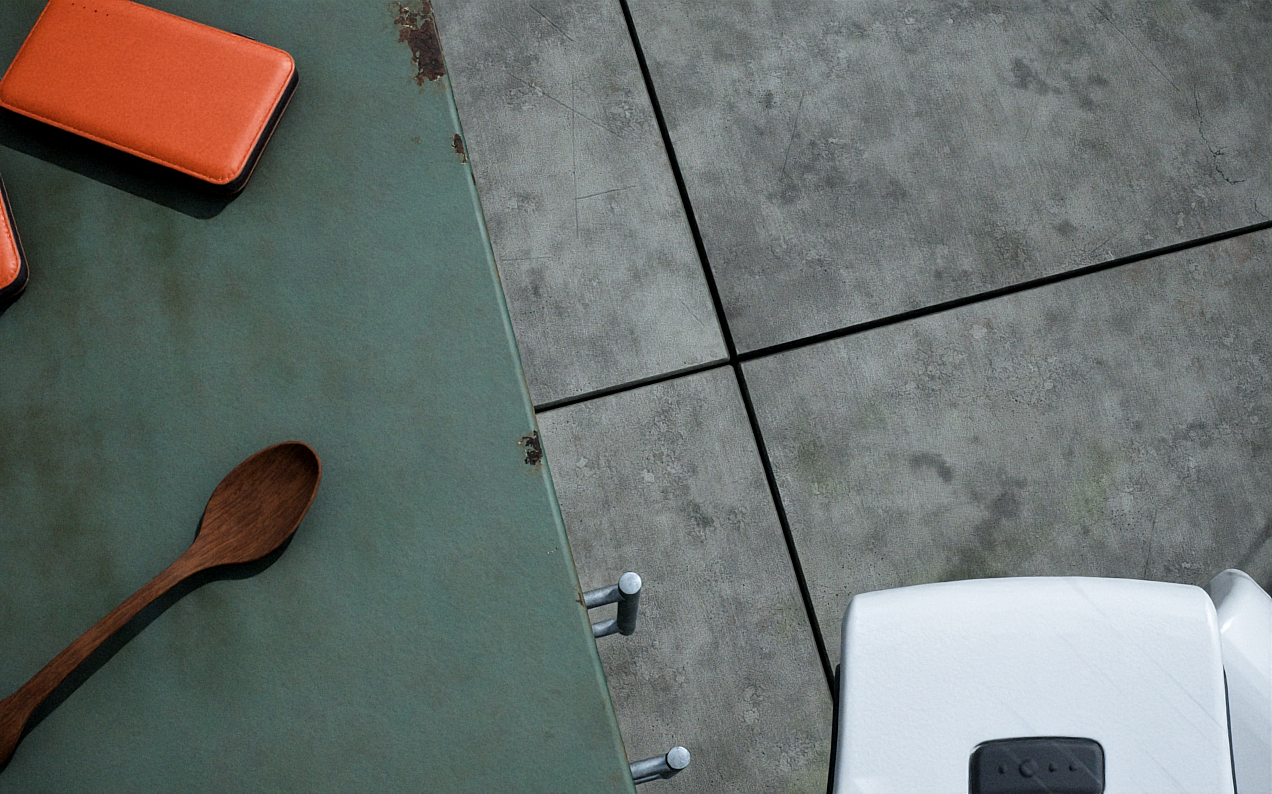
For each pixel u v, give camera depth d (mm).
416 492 600
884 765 224
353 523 596
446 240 634
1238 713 265
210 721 570
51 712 568
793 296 1718
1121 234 1752
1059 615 228
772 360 1694
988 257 1738
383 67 659
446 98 654
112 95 633
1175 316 1722
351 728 571
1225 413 1686
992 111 1798
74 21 645
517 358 620
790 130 1782
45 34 643
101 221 634
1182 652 222
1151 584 231
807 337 1704
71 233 632
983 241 1744
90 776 561
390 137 648
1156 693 220
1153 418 1683
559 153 1766
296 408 610
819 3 1838
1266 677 266
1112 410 1685
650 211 1746
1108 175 1776
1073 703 222
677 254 1730
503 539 596
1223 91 1819
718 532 1633
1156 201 1767
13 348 615
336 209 637
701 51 1812
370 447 606
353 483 601
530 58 1804
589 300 1711
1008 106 1800
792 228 1743
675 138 1775
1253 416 1686
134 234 632
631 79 1798
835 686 235
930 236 1744
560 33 1816
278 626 582
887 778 223
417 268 629
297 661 578
